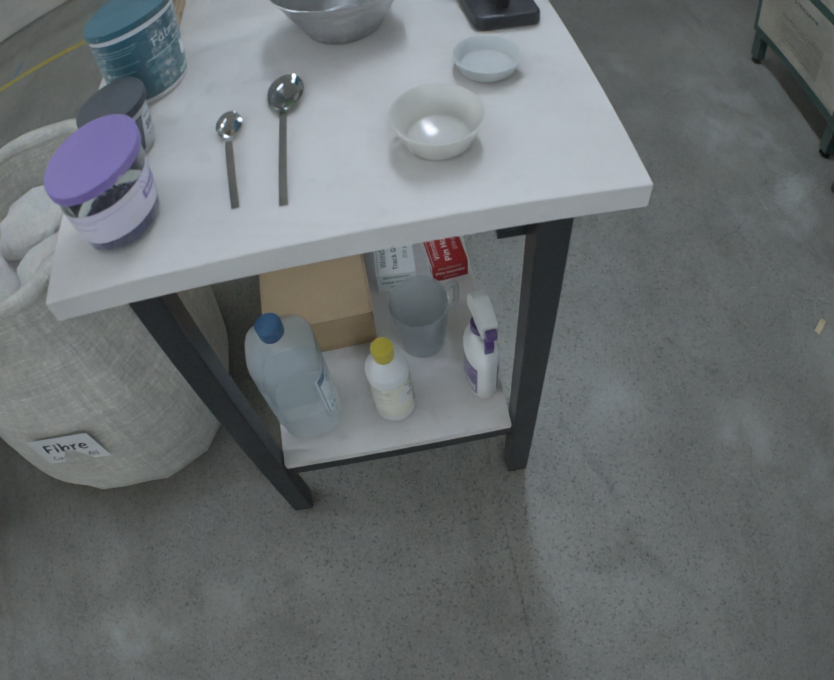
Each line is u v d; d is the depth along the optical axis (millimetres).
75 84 2191
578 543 1290
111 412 1104
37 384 1005
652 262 1612
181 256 572
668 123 1859
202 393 862
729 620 1180
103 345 1035
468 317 1276
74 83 2197
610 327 1527
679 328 1518
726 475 1337
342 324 1187
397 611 1240
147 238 586
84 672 1146
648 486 1339
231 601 1253
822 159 1792
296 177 610
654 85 1949
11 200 1149
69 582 1260
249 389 1490
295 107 662
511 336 1527
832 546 1227
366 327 1212
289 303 1190
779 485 1314
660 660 1155
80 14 2579
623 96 1921
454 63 684
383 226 576
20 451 1157
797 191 1722
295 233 577
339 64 694
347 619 1234
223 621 1232
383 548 1304
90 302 573
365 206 588
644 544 1279
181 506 1357
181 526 1335
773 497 1302
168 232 588
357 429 1175
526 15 703
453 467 1383
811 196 1713
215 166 626
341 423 1181
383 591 1261
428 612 1237
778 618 1166
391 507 1346
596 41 2071
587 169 599
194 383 836
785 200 1705
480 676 1168
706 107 1898
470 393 1199
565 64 679
